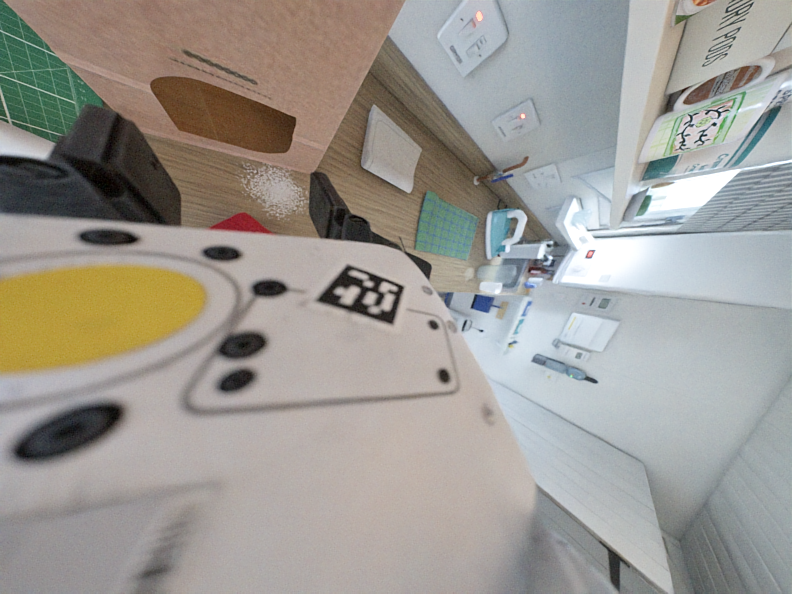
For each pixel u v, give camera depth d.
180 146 0.245
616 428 1.219
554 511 0.809
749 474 0.822
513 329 1.542
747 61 0.208
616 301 1.222
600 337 1.224
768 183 0.485
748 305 0.812
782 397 0.814
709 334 0.967
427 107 0.401
